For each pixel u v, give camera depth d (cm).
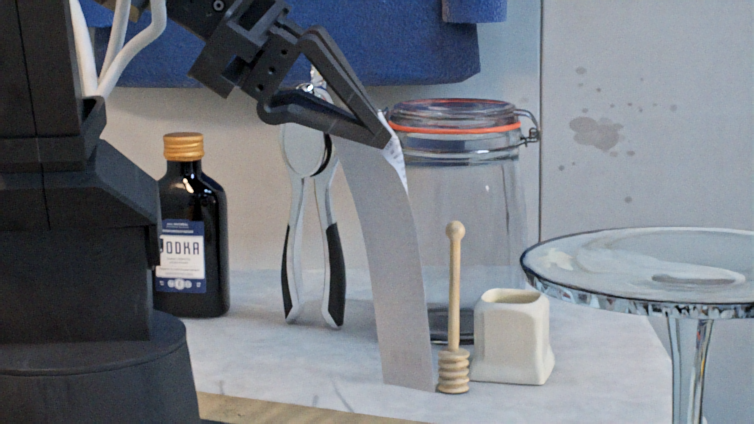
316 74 111.9
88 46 75.0
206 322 115.8
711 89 151.3
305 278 129.7
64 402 69.7
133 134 153.5
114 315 73.9
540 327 99.1
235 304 121.1
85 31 76.2
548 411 94.0
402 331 89.7
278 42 83.7
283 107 85.0
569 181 153.4
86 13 140.6
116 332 74.1
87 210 70.6
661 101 151.7
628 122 152.1
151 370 72.0
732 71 150.9
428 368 87.3
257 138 153.3
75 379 69.8
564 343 109.0
